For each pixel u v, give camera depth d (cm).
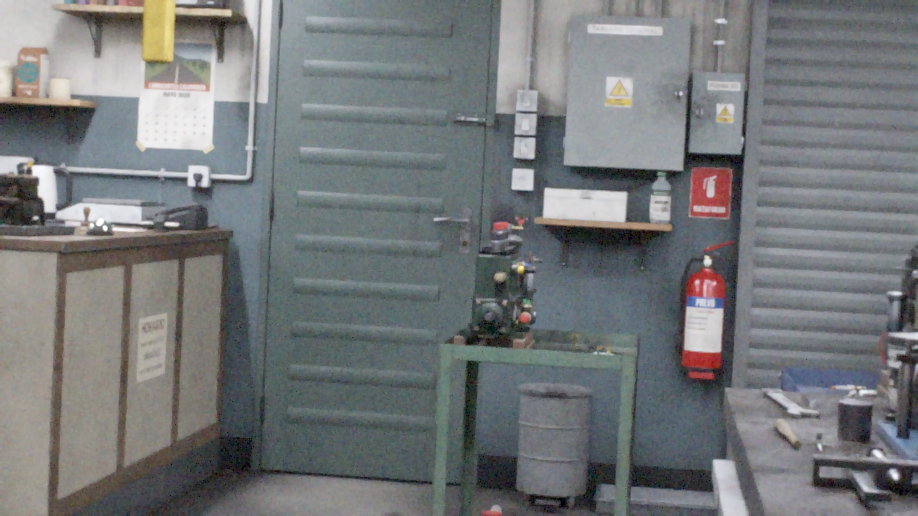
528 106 612.1
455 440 624.6
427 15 620.0
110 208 601.4
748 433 173.5
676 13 607.7
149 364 539.1
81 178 639.7
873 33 595.1
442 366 361.3
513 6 615.4
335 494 595.8
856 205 597.3
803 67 599.3
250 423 634.6
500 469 622.6
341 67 624.6
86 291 476.0
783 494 137.7
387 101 623.2
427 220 622.9
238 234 632.4
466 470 418.4
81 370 475.6
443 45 619.6
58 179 641.0
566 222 590.9
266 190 630.3
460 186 620.8
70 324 464.5
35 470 454.6
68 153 640.0
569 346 406.8
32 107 641.2
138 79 635.3
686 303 599.1
